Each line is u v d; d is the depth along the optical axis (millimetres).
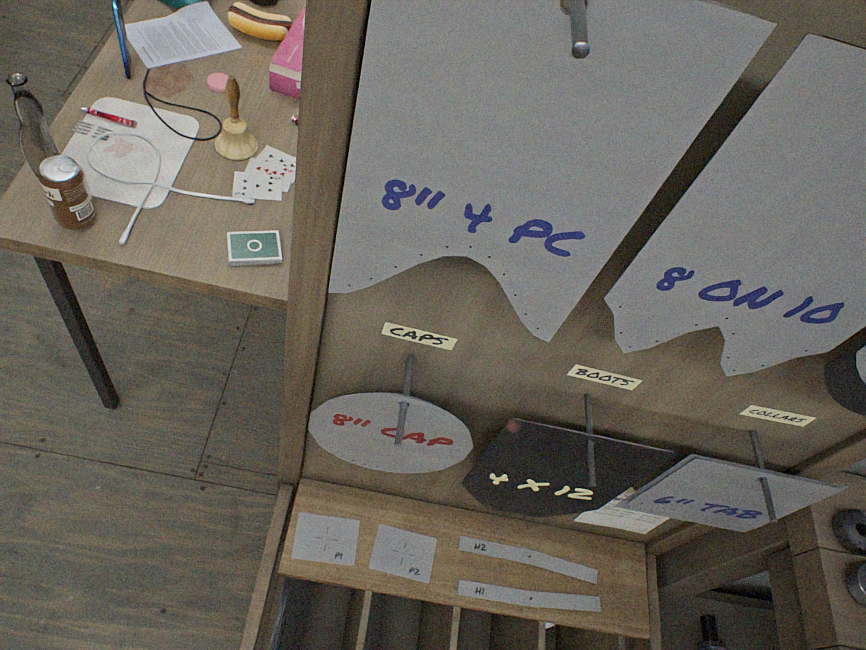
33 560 1493
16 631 1415
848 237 457
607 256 505
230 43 1436
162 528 1587
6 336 1757
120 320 1851
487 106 405
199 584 1540
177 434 1715
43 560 1497
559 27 357
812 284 502
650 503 918
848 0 389
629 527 1203
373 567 1143
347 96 477
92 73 1303
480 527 1221
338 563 1134
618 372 768
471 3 352
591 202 460
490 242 508
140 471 1646
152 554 1552
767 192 433
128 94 1294
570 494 926
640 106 391
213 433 1737
